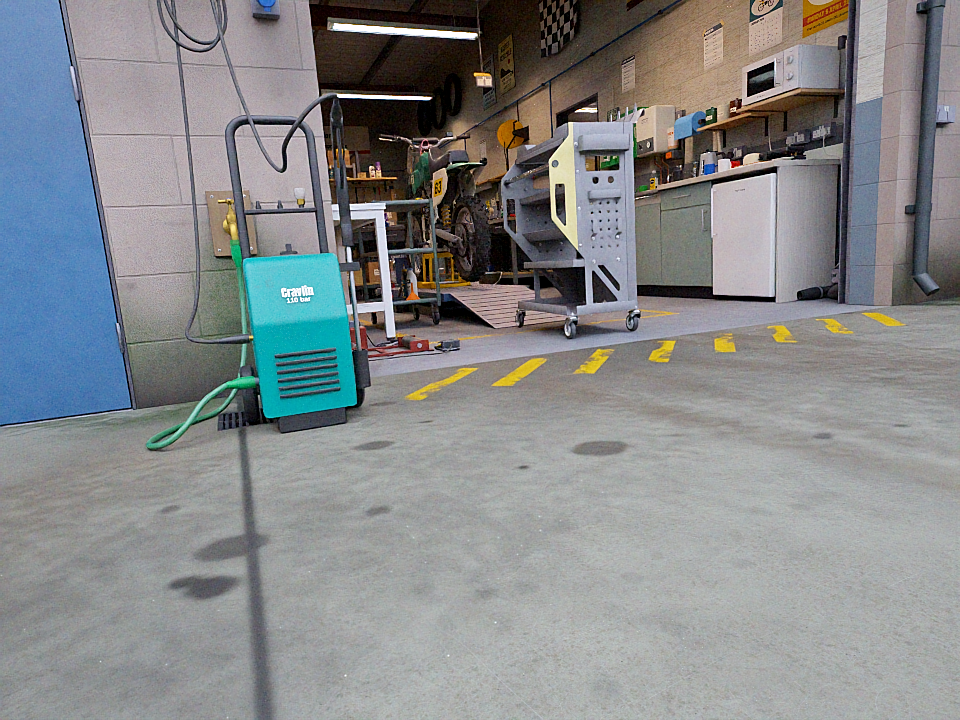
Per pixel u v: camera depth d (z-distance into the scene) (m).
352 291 1.788
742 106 4.633
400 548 0.955
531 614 0.756
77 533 1.111
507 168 8.119
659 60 5.681
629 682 0.628
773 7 4.513
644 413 1.625
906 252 3.459
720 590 0.780
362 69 11.355
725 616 0.726
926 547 0.853
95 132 2.008
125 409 2.148
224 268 2.195
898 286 3.472
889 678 0.612
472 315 4.797
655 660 0.658
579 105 7.049
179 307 2.158
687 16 5.300
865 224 3.549
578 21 6.796
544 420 1.626
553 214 2.971
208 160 2.134
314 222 2.286
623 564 0.859
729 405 1.645
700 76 5.242
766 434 1.382
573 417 1.635
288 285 1.668
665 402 1.723
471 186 4.953
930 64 3.240
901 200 3.393
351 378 1.725
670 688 0.616
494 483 1.199
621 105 6.274
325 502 1.166
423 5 8.371
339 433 1.644
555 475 1.219
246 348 2.067
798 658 0.647
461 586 0.831
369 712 0.612
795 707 0.582
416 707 0.614
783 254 4.057
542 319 3.949
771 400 1.665
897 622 0.697
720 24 4.977
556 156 2.937
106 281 2.072
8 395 2.015
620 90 6.260
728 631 0.698
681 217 4.810
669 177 5.436
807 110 4.360
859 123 3.512
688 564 0.847
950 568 0.798
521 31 8.004
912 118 3.341
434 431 1.596
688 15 5.288
